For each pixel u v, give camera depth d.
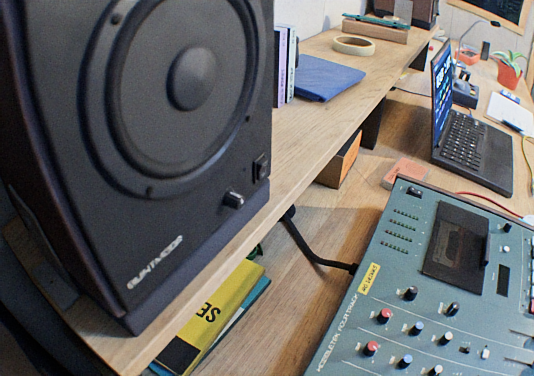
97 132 0.131
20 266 0.336
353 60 0.637
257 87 0.224
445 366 0.310
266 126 0.263
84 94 0.119
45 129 0.113
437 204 0.510
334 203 0.633
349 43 0.720
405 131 0.837
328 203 0.633
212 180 0.227
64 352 0.438
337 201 0.637
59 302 0.232
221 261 0.276
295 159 0.382
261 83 0.234
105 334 0.220
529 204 0.630
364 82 0.553
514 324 0.333
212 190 0.232
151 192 0.173
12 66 0.091
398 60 0.659
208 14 0.162
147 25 0.133
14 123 0.118
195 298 0.251
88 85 0.118
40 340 0.386
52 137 0.116
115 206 0.161
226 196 0.246
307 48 0.684
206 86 0.178
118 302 0.194
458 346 0.327
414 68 1.199
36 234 0.214
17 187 0.191
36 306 0.372
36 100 0.104
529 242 0.439
